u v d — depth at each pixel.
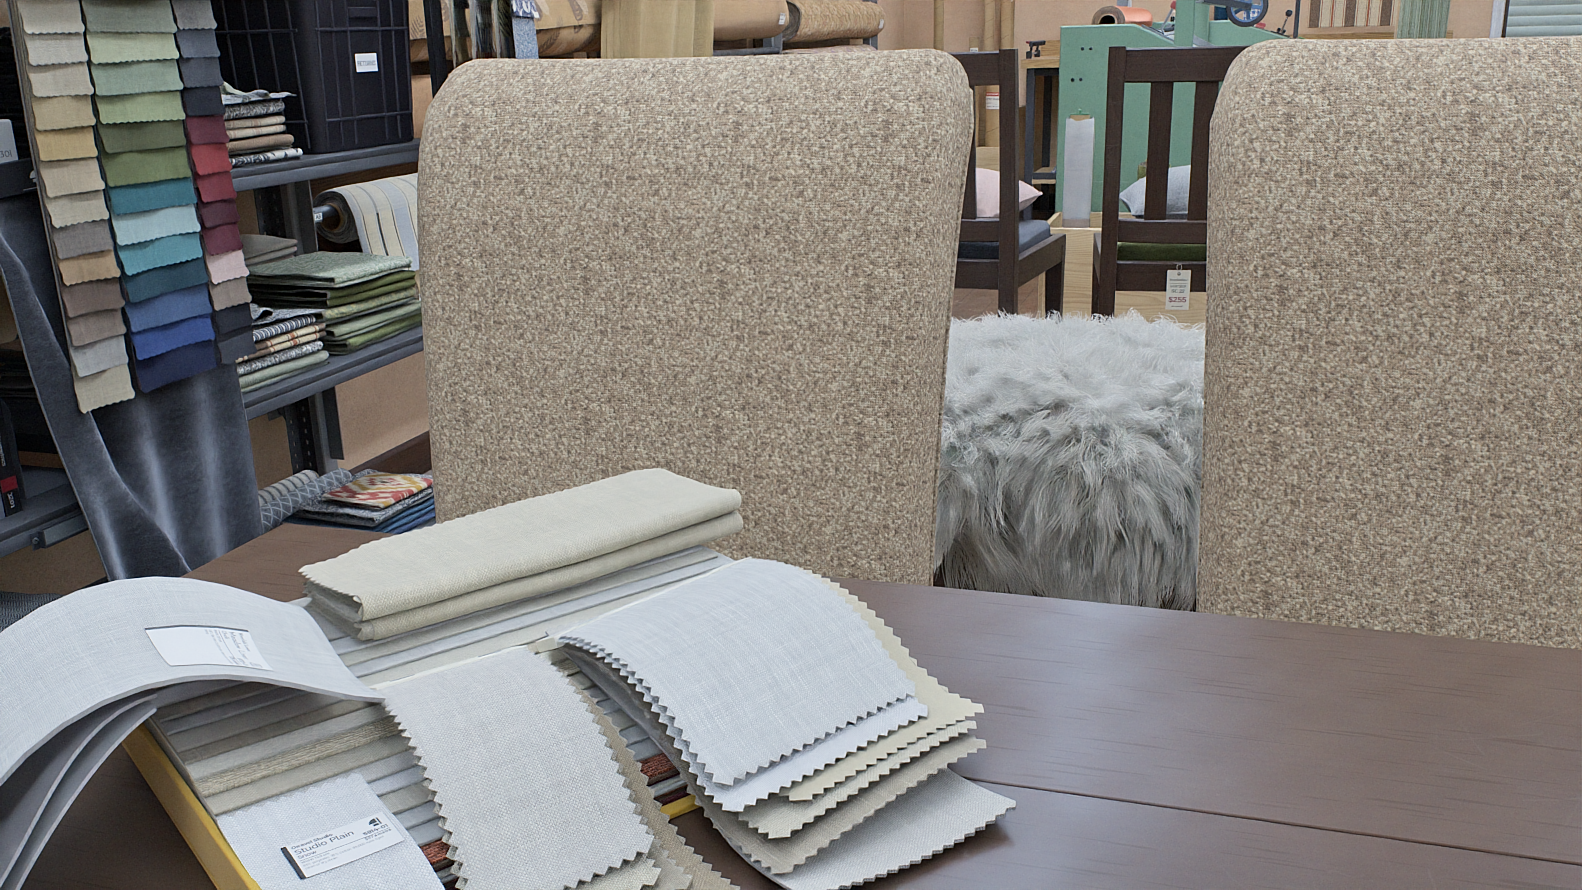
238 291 2.021
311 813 0.567
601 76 1.205
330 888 0.526
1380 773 0.635
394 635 0.701
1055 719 0.692
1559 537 0.997
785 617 0.671
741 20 5.018
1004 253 2.786
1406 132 1.019
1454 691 0.710
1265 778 0.633
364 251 2.980
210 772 0.592
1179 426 1.520
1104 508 1.505
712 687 0.621
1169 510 1.495
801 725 0.620
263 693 0.651
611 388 1.172
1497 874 0.558
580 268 1.170
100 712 0.554
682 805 0.617
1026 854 0.580
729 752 0.597
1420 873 0.560
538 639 0.708
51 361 1.735
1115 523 1.488
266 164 2.198
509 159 1.193
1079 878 0.563
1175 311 4.321
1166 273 2.756
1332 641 0.771
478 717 0.599
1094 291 3.174
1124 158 4.653
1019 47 8.114
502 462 1.218
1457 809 0.604
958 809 0.604
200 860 0.586
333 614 0.718
